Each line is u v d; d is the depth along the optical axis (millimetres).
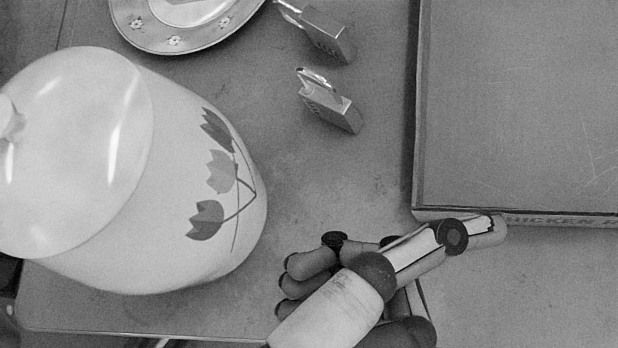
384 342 191
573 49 448
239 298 471
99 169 299
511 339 398
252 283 472
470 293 416
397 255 213
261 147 511
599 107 427
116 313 502
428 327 202
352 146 484
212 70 557
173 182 330
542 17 464
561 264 404
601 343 381
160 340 1099
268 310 460
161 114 327
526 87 450
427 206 400
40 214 298
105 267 335
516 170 431
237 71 547
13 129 295
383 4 520
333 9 536
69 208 297
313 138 498
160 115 325
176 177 332
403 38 502
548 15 463
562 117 433
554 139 430
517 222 405
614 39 440
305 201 481
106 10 630
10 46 1767
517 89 452
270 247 477
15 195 299
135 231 322
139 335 490
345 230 462
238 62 550
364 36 516
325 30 469
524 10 471
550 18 462
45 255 307
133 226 319
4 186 301
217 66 557
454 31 485
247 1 550
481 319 408
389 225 452
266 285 467
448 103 465
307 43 532
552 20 461
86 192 297
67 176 296
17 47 1756
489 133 447
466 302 415
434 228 222
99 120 304
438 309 420
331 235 263
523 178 427
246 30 560
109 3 602
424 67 452
